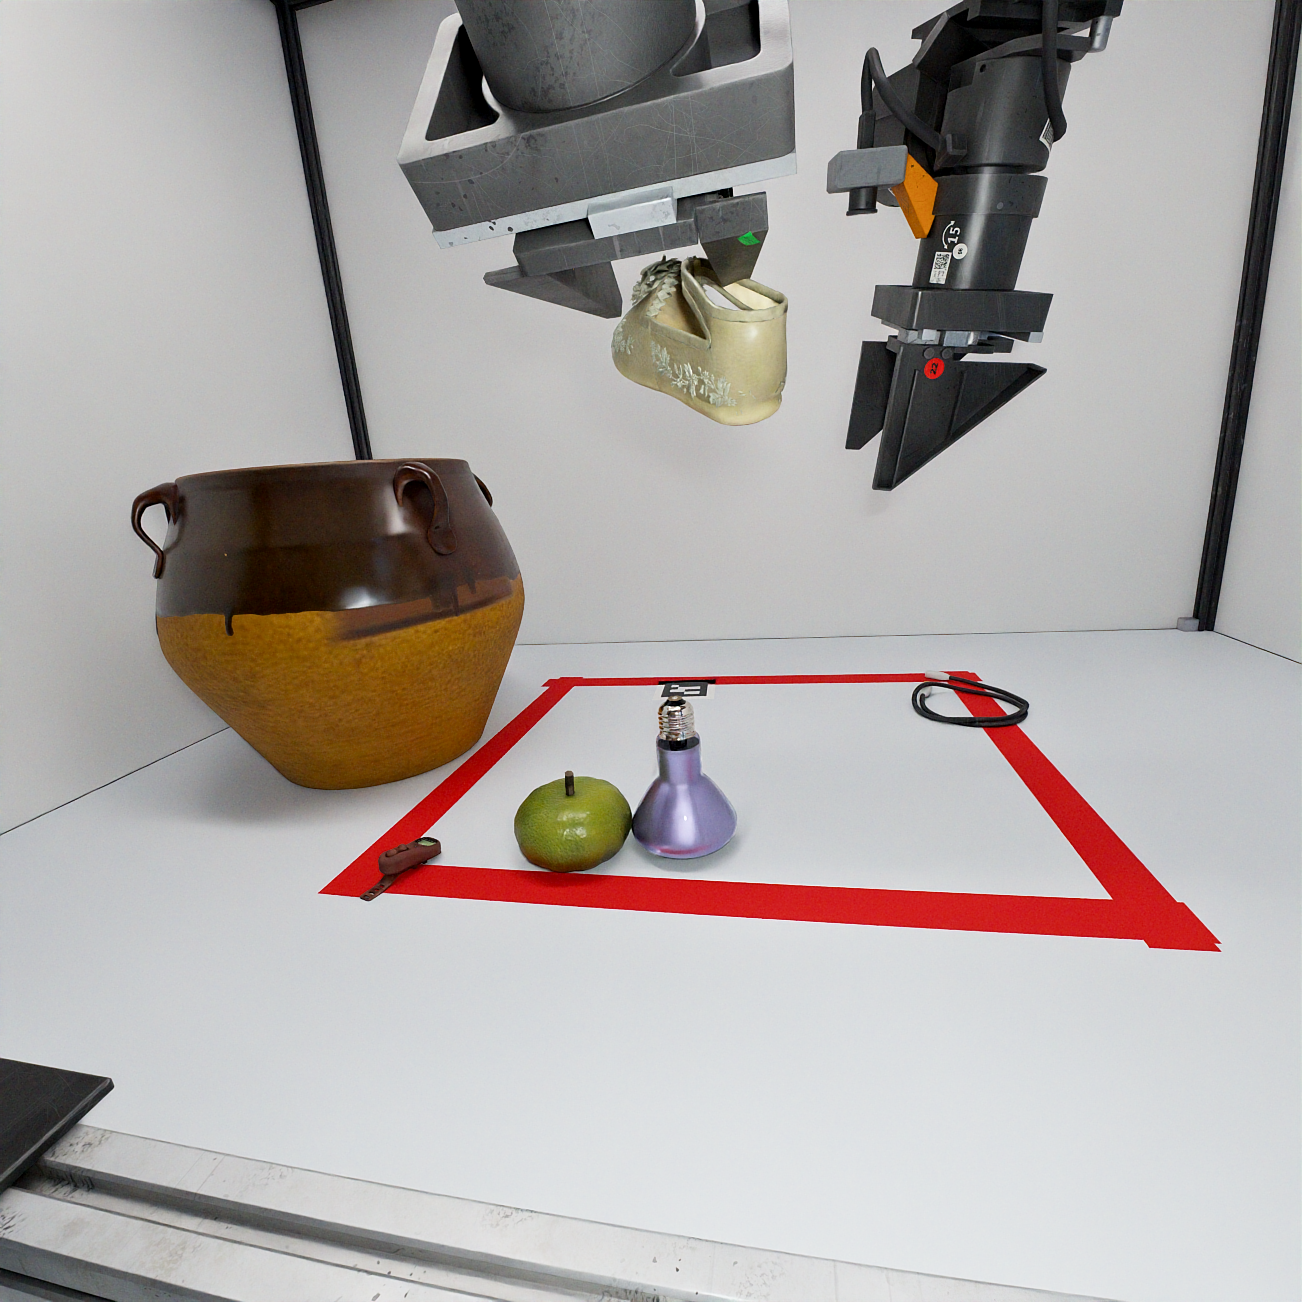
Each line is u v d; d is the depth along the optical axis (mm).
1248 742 552
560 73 140
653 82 144
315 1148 263
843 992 323
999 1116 255
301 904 430
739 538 994
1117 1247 207
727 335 213
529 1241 190
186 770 674
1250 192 756
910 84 342
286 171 909
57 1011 347
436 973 358
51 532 605
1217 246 778
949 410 352
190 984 362
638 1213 231
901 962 340
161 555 527
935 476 916
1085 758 548
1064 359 844
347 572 497
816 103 816
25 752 580
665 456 980
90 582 640
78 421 630
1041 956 335
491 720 756
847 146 823
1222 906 359
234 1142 267
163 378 721
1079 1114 252
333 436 1005
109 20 657
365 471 516
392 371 1024
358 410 1036
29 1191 213
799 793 529
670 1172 244
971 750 581
